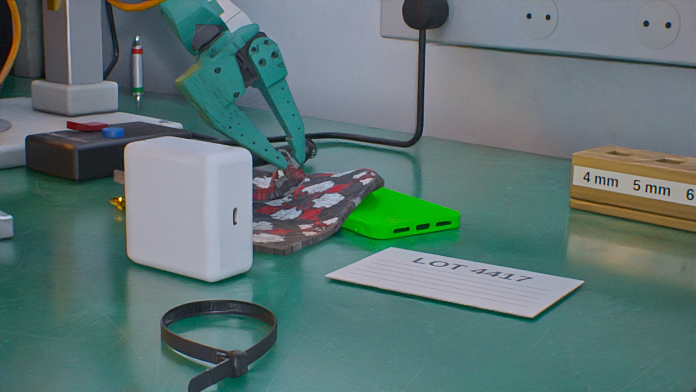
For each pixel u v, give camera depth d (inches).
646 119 38.78
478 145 42.72
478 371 19.98
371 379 19.53
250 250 25.42
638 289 24.97
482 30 39.17
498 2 38.54
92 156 35.04
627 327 22.45
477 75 43.39
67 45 42.60
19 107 44.92
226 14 31.07
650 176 30.64
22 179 35.26
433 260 26.64
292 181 30.44
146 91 56.40
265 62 29.44
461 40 39.85
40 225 29.63
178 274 25.49
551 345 21.35
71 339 21.22
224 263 24.77
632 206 31.16
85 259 26.55
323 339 21.46
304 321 22.47
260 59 29.42
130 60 58.33
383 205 30.88
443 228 29.80
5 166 36.68
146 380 19.31
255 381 19.35
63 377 19.38
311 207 30.49
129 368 19.84
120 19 58.38
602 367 20.28
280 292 24.30
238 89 29.22
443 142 43.24
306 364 20.17
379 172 37.32
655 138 38.66
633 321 22.82
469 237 29.18
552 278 25.36
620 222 31.07
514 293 24.21
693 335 22.05
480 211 32.07
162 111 49.86
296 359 20.40
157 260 25.53
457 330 22.10
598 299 24.21
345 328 22.10
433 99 45.04
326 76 48.90
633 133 39.20
